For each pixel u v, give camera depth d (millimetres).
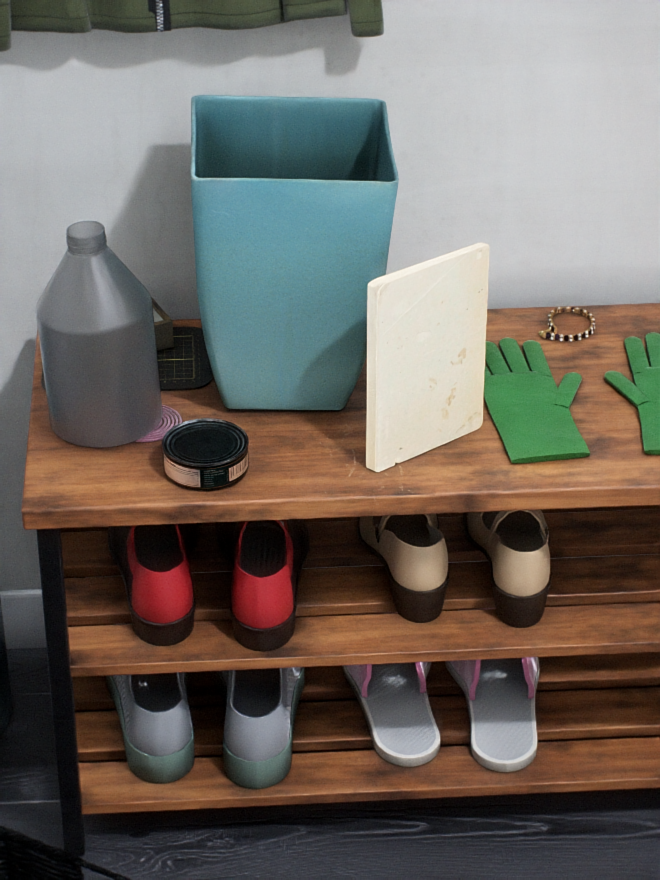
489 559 2400
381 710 2508
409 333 2170
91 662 2305
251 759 2394
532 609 2340
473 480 2217
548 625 2357
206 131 2322
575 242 2506
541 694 2554
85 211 2445
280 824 2474
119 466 2240
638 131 2439
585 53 2387
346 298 2222
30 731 2610
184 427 2244
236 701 2496
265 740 2380
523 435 2274
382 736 2470
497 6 2352
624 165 2460
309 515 2200
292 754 2466
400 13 2349
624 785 2434
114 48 2348
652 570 2440
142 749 2405
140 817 2484
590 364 2408
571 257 2516
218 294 2212
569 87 2406
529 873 2408
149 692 2513
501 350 2434
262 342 2253
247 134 2326
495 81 2397
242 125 2321
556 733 2503
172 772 2419
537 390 2346
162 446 2210
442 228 2485
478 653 2325
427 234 2488
